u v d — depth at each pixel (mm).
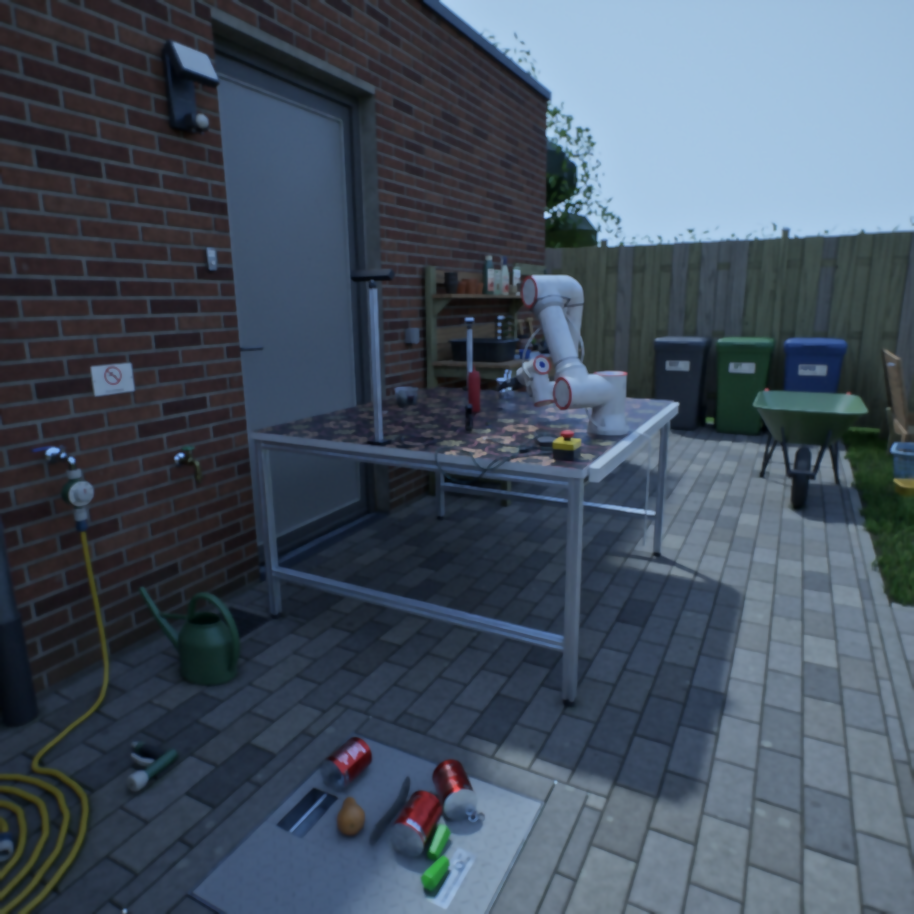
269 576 2558
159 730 1921
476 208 4471
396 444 2148
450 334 4228
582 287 6894
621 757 1791
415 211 3784
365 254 3572
